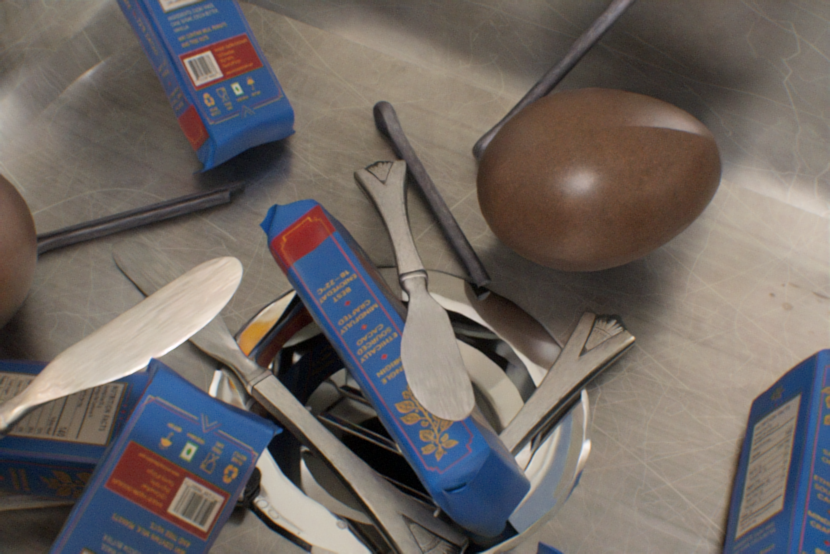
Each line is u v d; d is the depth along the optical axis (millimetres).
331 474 440
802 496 361
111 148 486
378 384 382
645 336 447
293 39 521
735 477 412
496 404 443
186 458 344
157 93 506
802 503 359
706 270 466
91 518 333
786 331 451
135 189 474
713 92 466
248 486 392
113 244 456
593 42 460
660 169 423
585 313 442
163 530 337
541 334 444
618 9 453
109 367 364
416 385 358
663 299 457
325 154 492
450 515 378
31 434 370
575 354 430
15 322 432
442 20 498
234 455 347
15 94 486
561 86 490
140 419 344
